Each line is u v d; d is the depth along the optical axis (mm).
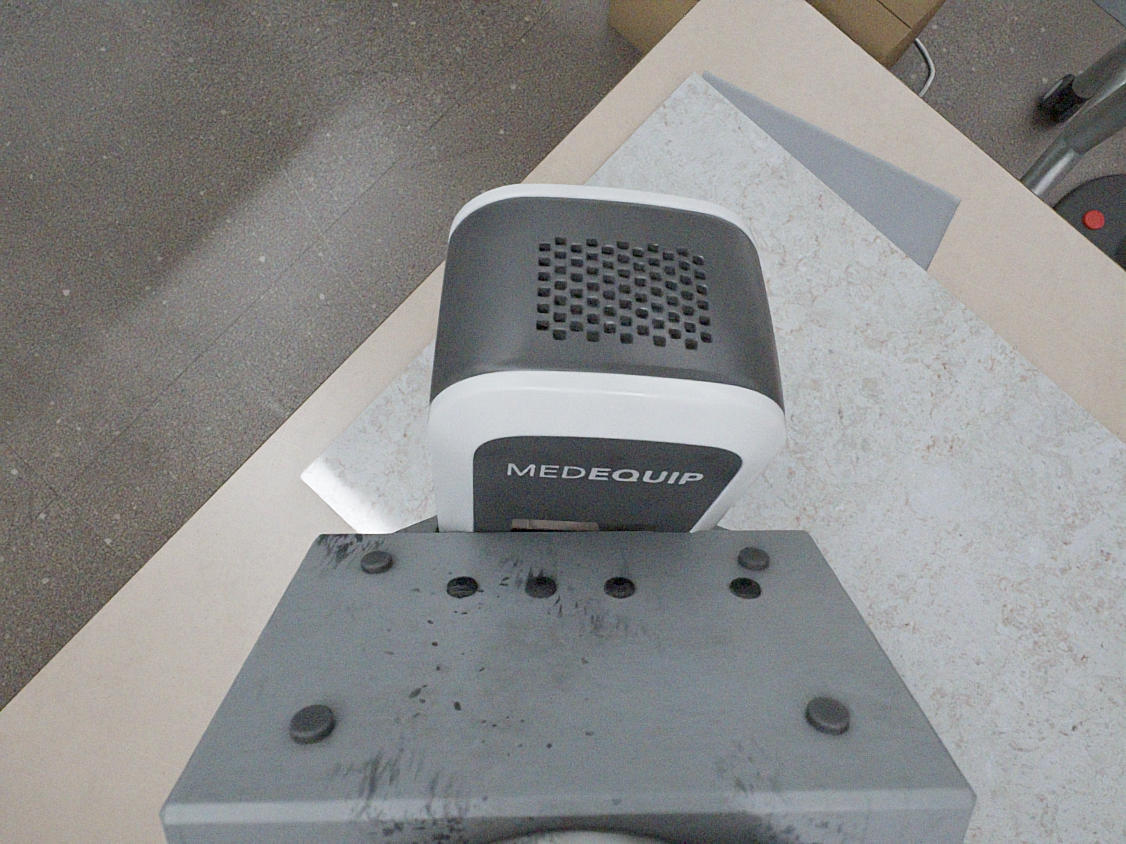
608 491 132
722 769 96
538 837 90
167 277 1111
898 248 382
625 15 1118
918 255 385
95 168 1129
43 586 1055
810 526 365
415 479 364
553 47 1165
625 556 144
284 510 365
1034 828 350
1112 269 387
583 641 120
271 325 1105
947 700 356
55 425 1082
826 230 383
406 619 125
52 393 1088
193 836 90
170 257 1115
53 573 1057
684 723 103
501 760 97
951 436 371
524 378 108
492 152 1143
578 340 112
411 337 376
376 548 145
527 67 1160
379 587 133
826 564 142
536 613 126
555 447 116
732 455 119
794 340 376
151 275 1111
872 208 388
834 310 378
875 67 398
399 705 106
